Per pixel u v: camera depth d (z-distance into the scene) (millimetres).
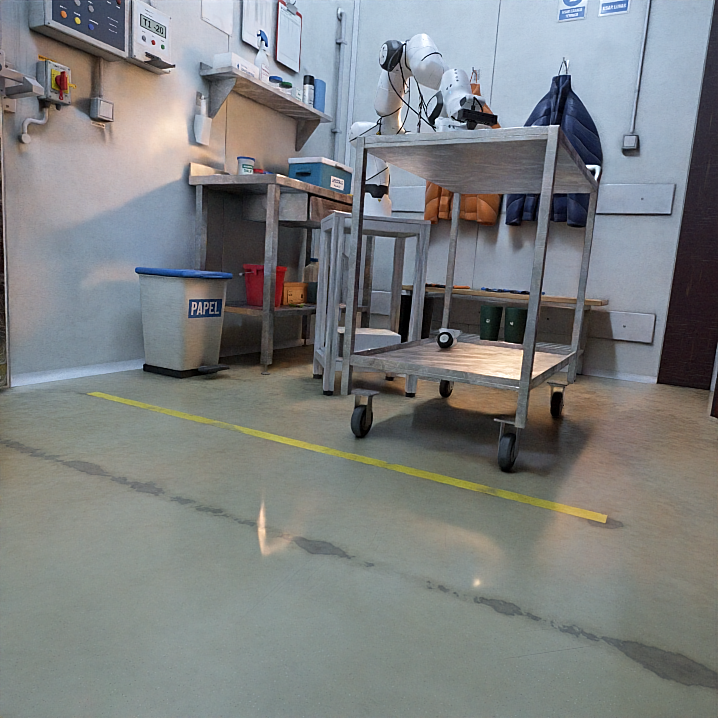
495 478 1470
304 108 3144
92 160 2285
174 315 2375
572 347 2162
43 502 1150
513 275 3490
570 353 2168
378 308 3939
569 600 924
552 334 3414
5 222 1915
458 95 1757
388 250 3878
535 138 1374
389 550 1049
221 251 2998
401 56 2051
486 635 818
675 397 2785
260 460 1484
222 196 2951
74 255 2271
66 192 2207
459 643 796
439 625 834
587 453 1747
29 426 1635
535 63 3306
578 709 687
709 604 940
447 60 3551
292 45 3252
